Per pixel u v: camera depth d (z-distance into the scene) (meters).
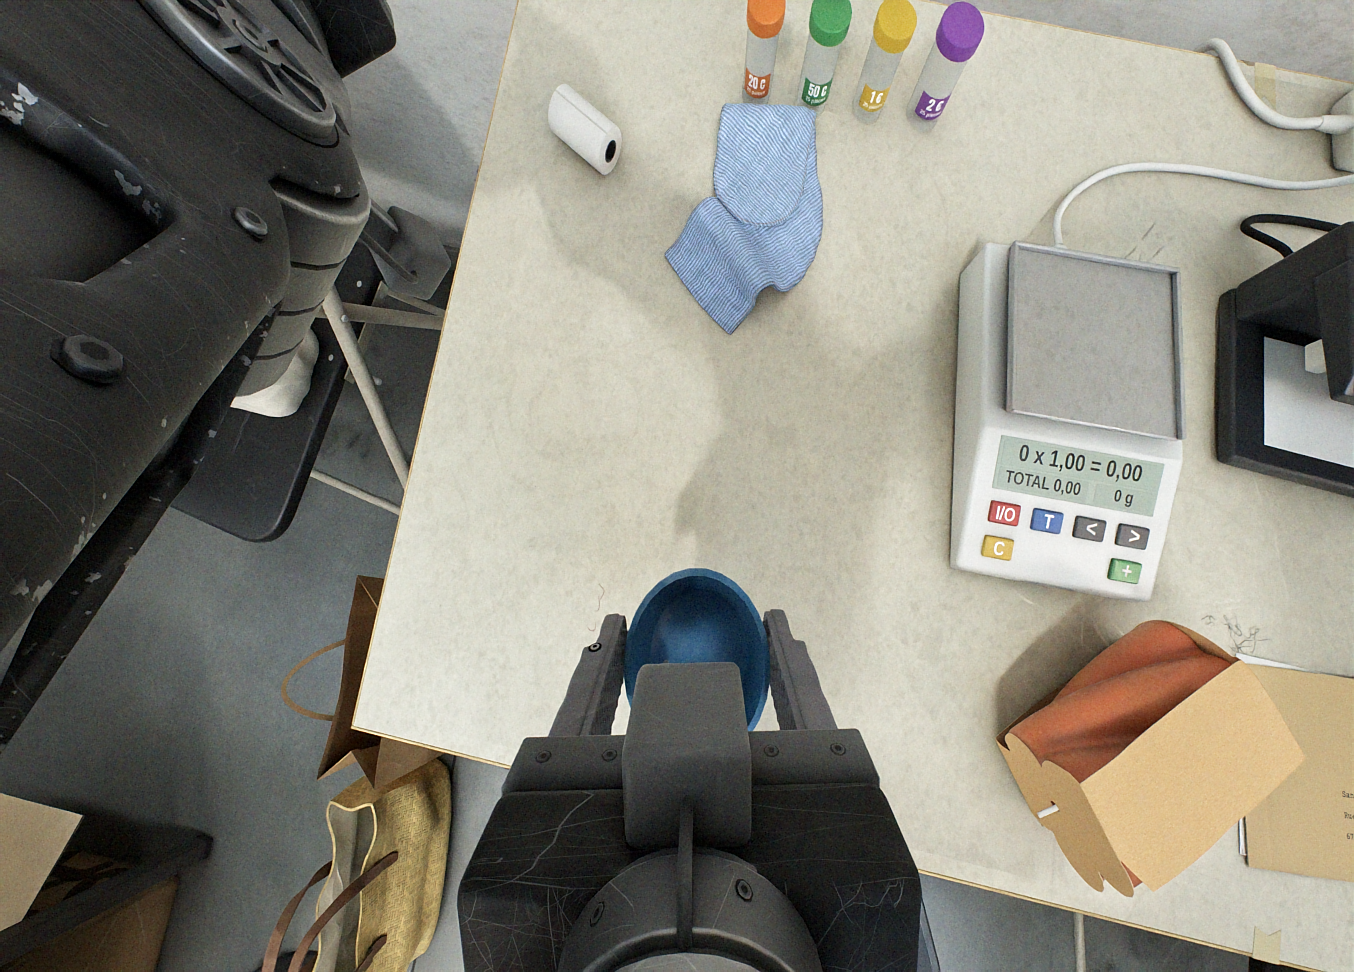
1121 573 0.354
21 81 0.072
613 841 0.118
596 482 0.390
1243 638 0.372
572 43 0.450
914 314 0.411
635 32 0.452
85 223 0.076
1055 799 0.310
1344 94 0.441
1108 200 0.426
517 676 0.368
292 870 1.023
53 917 0.777
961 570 0.375
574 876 0.111
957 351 0.406
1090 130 0.436
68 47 0.081
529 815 0.126
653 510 0.387
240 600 1.104
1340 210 0.424
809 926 0.109
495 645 0.372
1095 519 0.351
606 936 0.095
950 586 0.378
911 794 0.356
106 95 0.082
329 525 1.129
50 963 0.819
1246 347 0.389
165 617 1.099
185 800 1.043
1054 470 0.349
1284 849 0.348
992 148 0.434
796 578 0.379
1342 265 0.326
